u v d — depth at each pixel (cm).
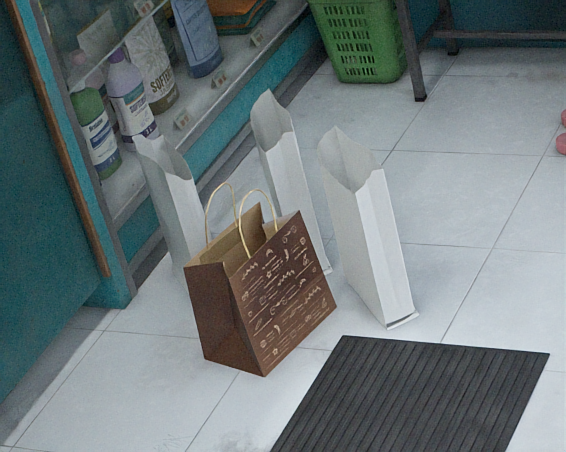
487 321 305.6
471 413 283.4
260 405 298.6
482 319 306.5
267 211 356.4
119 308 335.8
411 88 391.6
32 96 297.7
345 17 383.7
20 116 294.9
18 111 294.1
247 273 295.1
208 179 362.7
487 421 280.7
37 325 309.2
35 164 301.7
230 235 307.6
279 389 301.4
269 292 301.8
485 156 356.9
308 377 302.6
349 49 391.4
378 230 297.2
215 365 312.0
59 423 307.2
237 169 375.5
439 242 331.6
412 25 372.0
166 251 351.3
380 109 385.7
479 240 329.2
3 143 291.1
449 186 349.2
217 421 297.3
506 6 391.5
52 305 313.3
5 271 297.0
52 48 298.1
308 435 287.2
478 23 398.4
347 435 285.4
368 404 291.0
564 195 336.9
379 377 297.3
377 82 396.7
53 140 307.3
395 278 304.5
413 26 406.7
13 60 290.3
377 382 296.2
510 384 287.3
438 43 407.6
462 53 402.3
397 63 393.5
